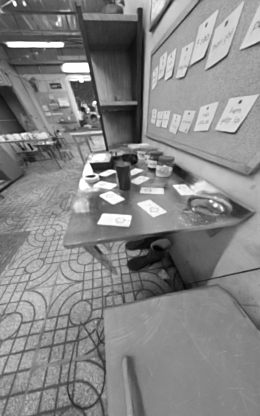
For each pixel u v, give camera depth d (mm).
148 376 244
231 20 252
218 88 309
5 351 606
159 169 538
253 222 305
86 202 424
